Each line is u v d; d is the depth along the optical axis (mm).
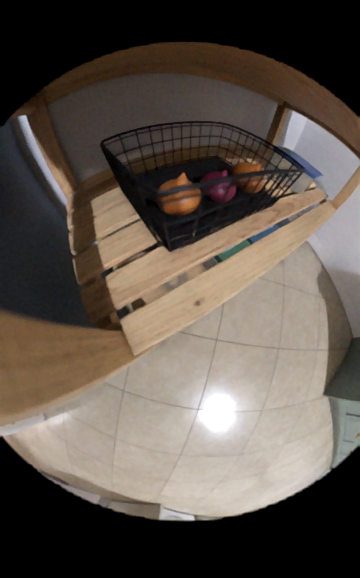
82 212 217
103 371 76
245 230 213
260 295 661
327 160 339
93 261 184
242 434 419
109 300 168
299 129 321
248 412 468
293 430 384
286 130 339
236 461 335
